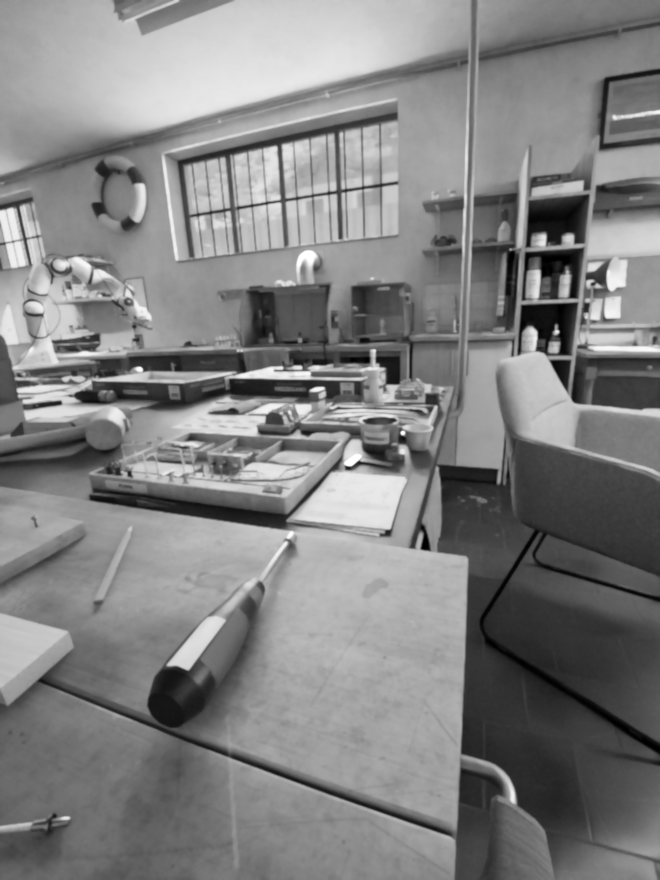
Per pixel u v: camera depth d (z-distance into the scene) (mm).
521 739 891
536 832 204
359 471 533
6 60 1942
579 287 1869
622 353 1935
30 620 250
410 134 2335
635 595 1328
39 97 2292
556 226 2225
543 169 2174
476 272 2440
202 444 657
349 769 159
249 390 1114
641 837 697
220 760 164
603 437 1231
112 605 262
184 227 3162
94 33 1815
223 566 302
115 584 284
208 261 3013
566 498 923
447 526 1843
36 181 3324
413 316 2640
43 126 2628
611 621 1222
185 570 298
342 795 152
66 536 337
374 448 601
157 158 2903
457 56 2136
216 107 2557
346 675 203
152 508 449
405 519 400
